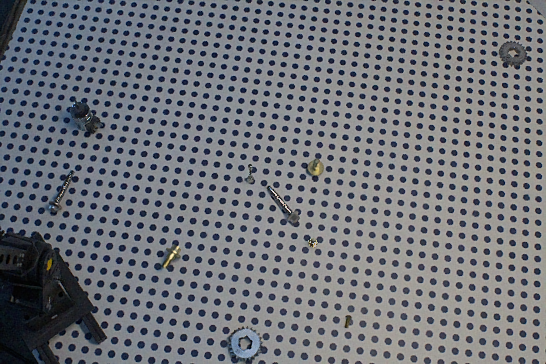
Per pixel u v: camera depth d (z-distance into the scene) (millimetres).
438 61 1655
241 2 1708
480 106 1613
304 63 1648
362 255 1484
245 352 1396
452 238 1499
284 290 1455
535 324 1434
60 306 1374
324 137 1581
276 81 1630
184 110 1601
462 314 1441
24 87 1618
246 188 1535
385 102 1614
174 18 1689
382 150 1571
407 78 1637
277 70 1641
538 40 1679
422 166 1558
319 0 1712
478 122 1598
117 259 1475
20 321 1399
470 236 1501
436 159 1564
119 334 1419
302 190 1535
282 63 1648
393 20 1694
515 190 1540
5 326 2259
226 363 1401
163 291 1451
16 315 1403
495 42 1676
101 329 1403
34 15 1689
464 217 1516
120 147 1567
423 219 1514
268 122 1592
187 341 1415
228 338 1419
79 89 1618
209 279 1462
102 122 1588
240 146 1570
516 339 1423
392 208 1522
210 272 1467
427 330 1428
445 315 1440
